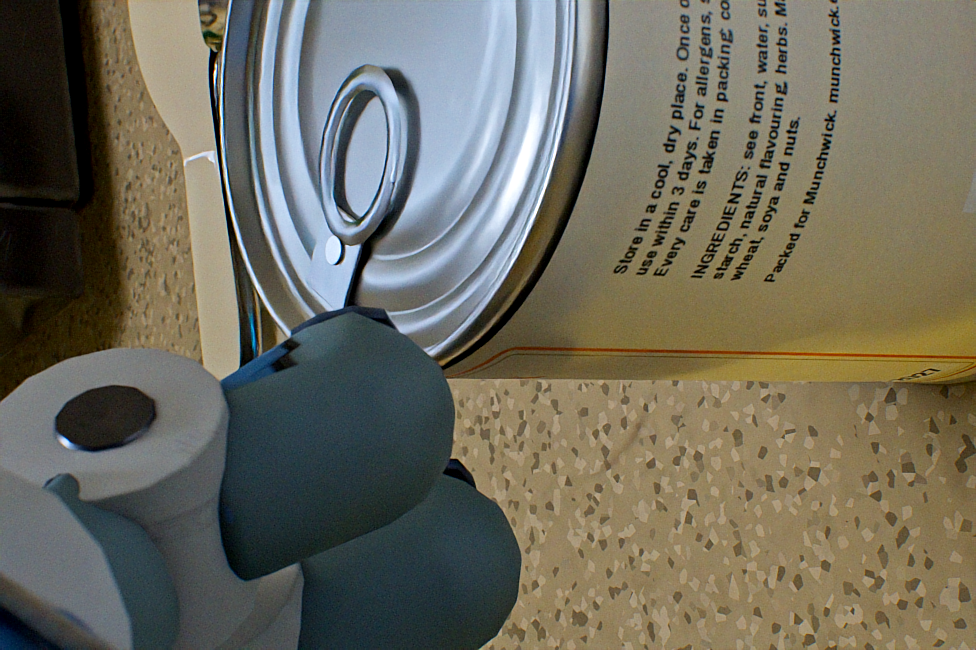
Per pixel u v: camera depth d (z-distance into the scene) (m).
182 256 0.528
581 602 0.375
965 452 0.296
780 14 0.219
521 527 0.392
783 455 0.329
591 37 0.201
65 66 0.566
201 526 0.177
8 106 0.549
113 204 0.568
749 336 0.243
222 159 0.266
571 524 0.378
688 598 0.348
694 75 0.211
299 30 0.256
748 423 0.336
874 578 0.311
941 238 0.246
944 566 0.299
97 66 0.580
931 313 0.257
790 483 0.327
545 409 0.386
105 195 0.573
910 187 0.238
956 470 0.297
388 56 0.237
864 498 0.313
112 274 0.567
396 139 0.231
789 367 0.260
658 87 0.208
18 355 0.628
